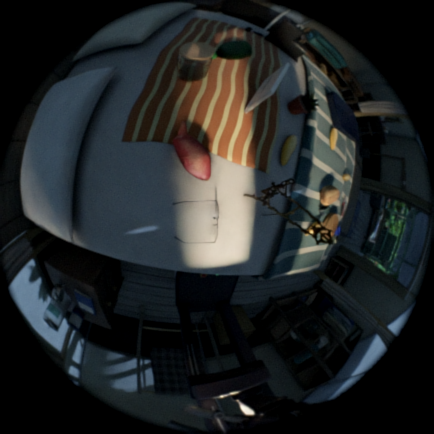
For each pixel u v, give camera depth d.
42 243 0.309
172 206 0.395
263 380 0.221
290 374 0.626
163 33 0.143
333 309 1.299
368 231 2.980
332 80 0.696
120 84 0.220
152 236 0.405
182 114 0.319
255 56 0.274
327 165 0.515
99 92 0.171
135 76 0.225
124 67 0.190
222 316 0.897
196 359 0.466
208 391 0.182
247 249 0.516
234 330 0.715
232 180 0.420
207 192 0.411
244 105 0.349
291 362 0.797
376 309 0.624
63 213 0.224
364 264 1.232
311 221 0.580
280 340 1.161
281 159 0.427
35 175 0.118
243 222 0.475
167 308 1.225
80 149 0.252
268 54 0.272
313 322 1.101
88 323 0.707
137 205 0.365
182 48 0.148
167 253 0.435
